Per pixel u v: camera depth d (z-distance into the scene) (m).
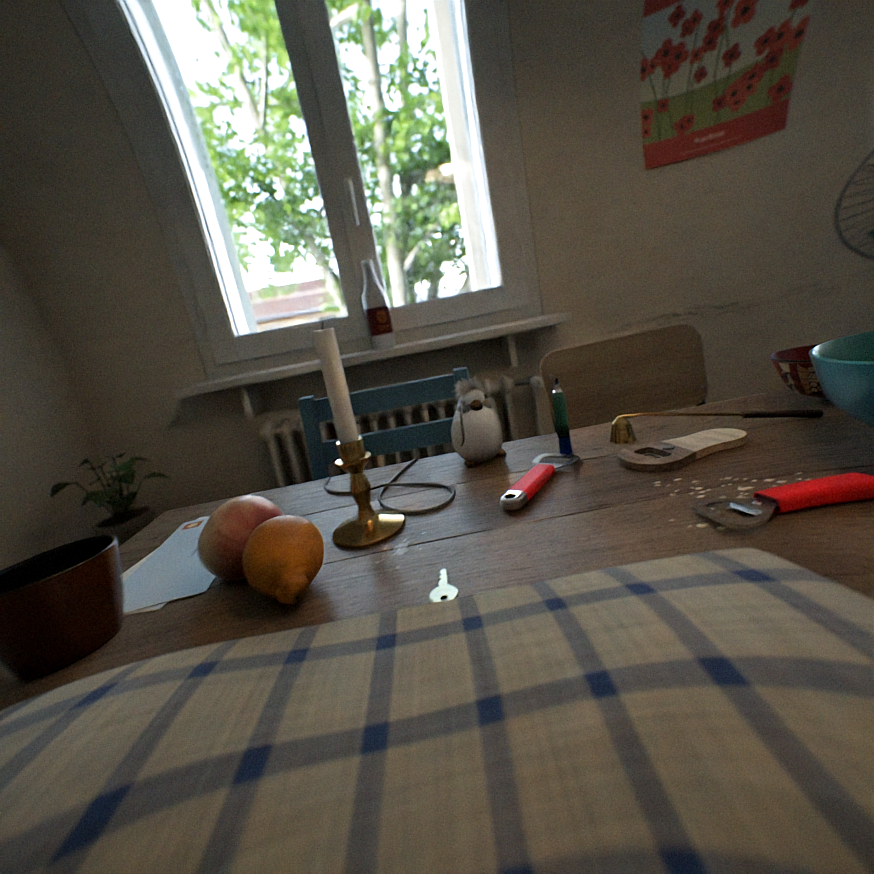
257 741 0.243
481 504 0.527
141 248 1.498
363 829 0.205
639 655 0.248
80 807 0.236
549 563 0.389
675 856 0.186
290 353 1.583
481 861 0.190
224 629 0.388
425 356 1.608
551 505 0.492
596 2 1.440
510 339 1.491
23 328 1.452
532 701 0.235
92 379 1.568
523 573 0.381
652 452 0.579
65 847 0.226
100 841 0.224
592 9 1.442
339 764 0.227
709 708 0.221
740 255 1.597
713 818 0.193
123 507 1.251
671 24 1.461
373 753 0.229
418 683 0.262
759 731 0.214
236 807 0.220
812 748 0.211
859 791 0.203
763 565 0.316
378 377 1.614
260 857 0.206
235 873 0.205
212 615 0.413
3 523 1.285
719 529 0.394
